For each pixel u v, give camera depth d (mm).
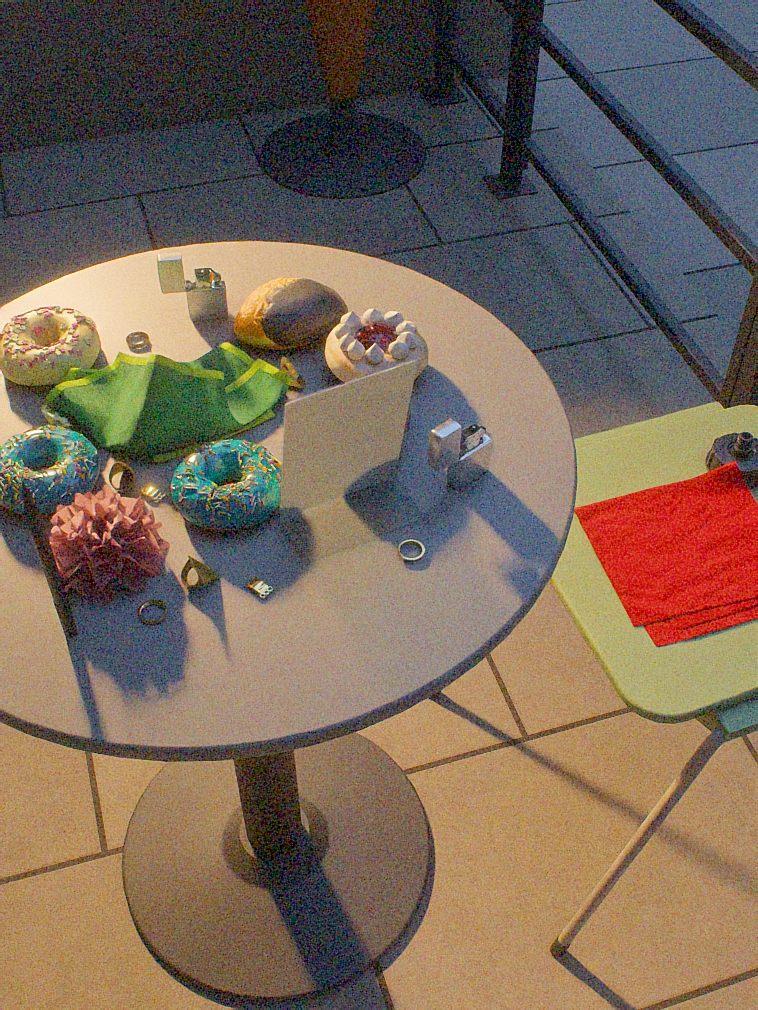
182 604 843
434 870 1485
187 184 2639
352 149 2687
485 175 2667
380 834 1497
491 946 1415
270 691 791
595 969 1394
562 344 2234
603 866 1488
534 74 2382
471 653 813
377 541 886
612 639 1167
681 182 1877
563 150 2749
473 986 1380
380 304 1094
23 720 774
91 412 961
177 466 943
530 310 2309
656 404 2114
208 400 950
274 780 1310
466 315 1083
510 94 2463
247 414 974
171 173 2673
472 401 998
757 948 1411
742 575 1219
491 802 1553
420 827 1511
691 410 1432
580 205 2298
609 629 1175
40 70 2631
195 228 2513
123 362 1011
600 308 2314
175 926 1413
